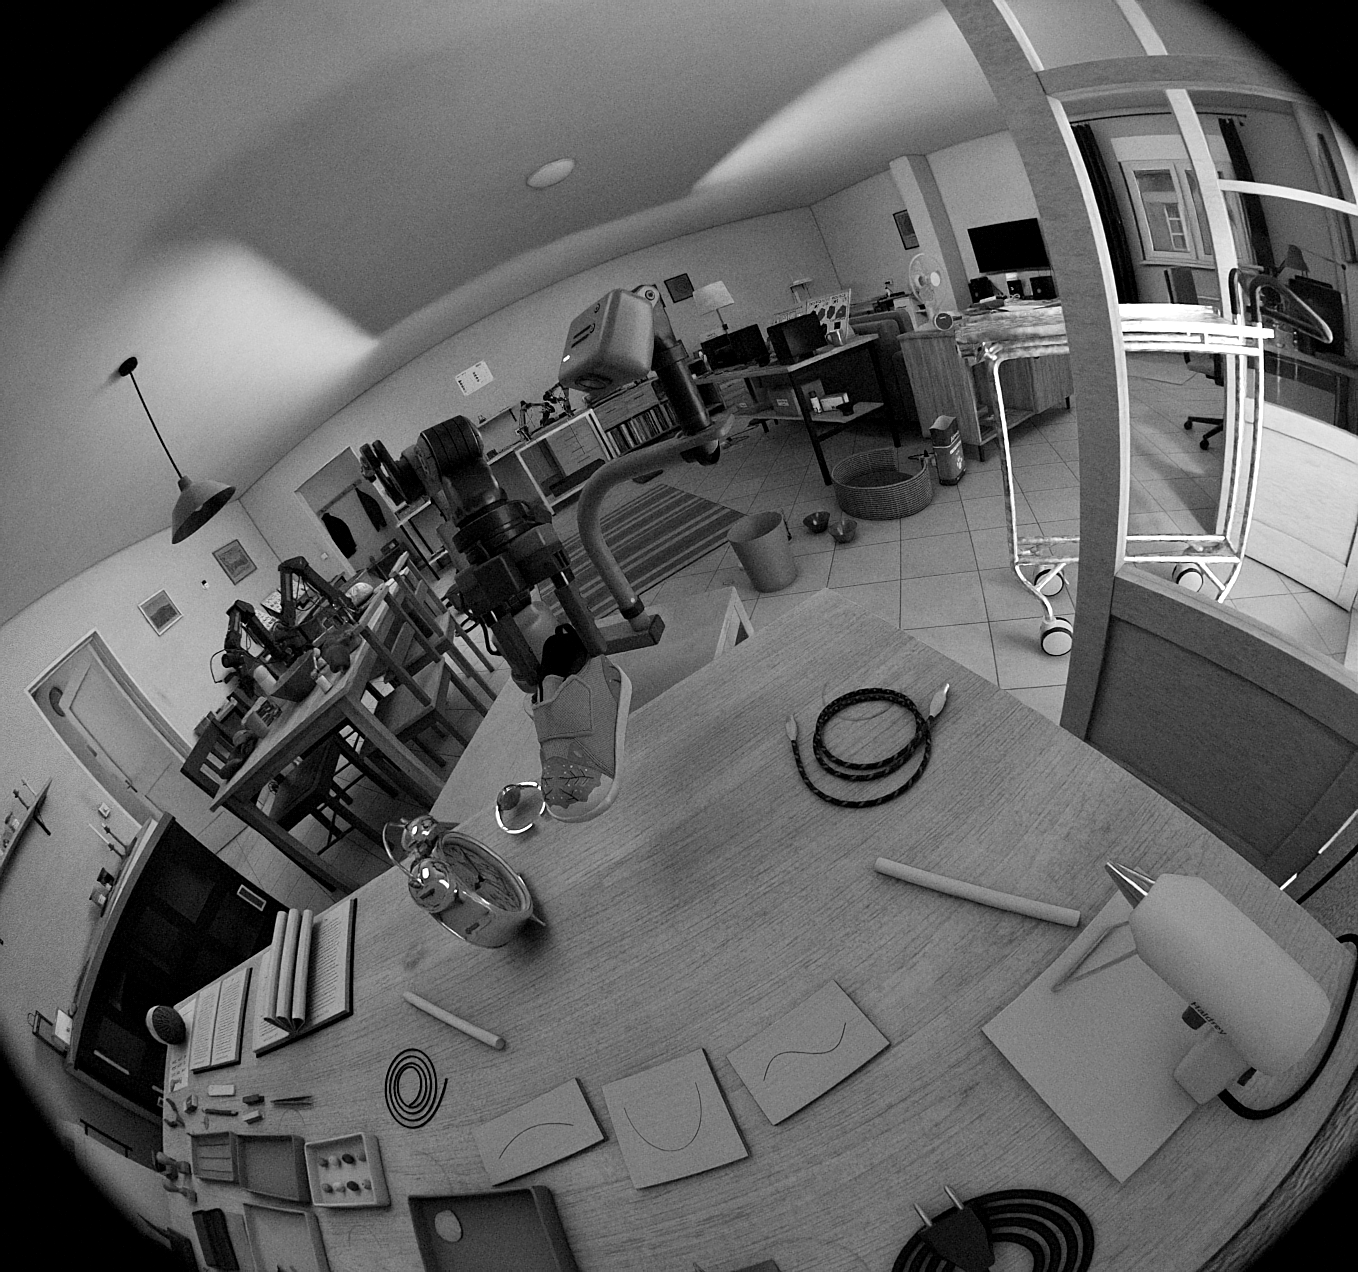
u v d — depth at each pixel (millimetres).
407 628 1695
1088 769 297
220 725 1477
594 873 415
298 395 2869
